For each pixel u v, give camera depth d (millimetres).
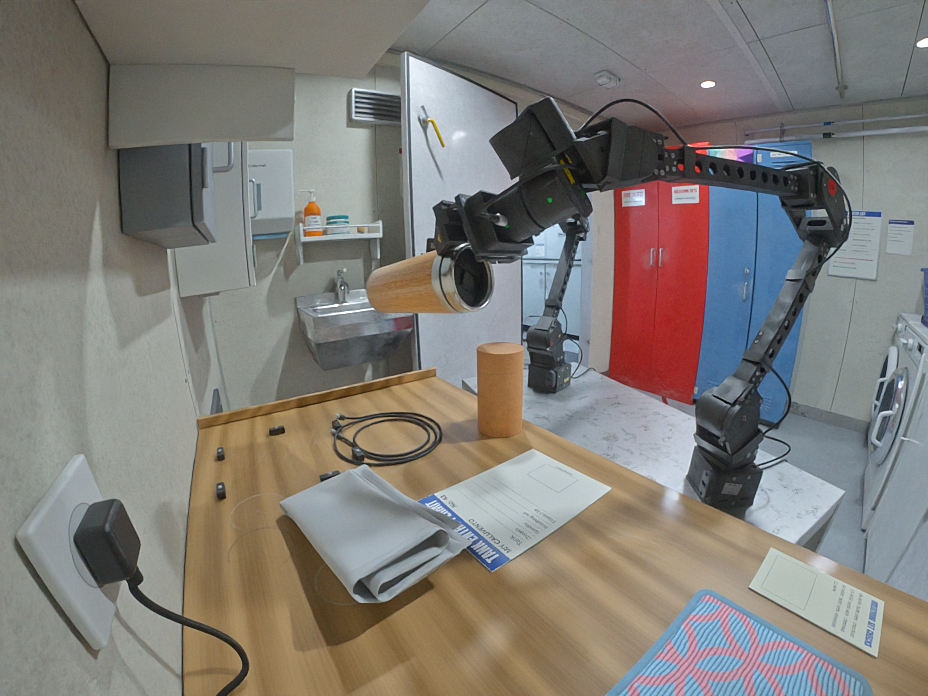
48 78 142
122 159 297
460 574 333
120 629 150
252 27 252
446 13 1230
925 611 168
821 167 356
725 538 330
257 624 258
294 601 290
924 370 786
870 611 189
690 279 2289
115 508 153
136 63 250
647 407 864
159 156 320
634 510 405
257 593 293
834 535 1014
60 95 161
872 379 1605
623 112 2296
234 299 1403
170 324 559
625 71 1673
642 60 1520
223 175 672
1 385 109
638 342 2753
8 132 113
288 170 1298
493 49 1548
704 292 2218
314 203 1438
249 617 264
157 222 338
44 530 107
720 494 462
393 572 266
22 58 113
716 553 312
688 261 2275
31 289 143
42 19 122
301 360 1626
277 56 313
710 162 355
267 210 1291
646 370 2727
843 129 1467
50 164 160
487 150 1767
